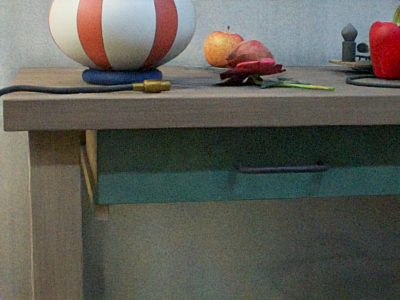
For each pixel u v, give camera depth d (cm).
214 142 115.0
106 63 122.2
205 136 114.7
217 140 115.1
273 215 179.5
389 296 187.4
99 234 173.6
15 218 170.0
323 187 118.8
